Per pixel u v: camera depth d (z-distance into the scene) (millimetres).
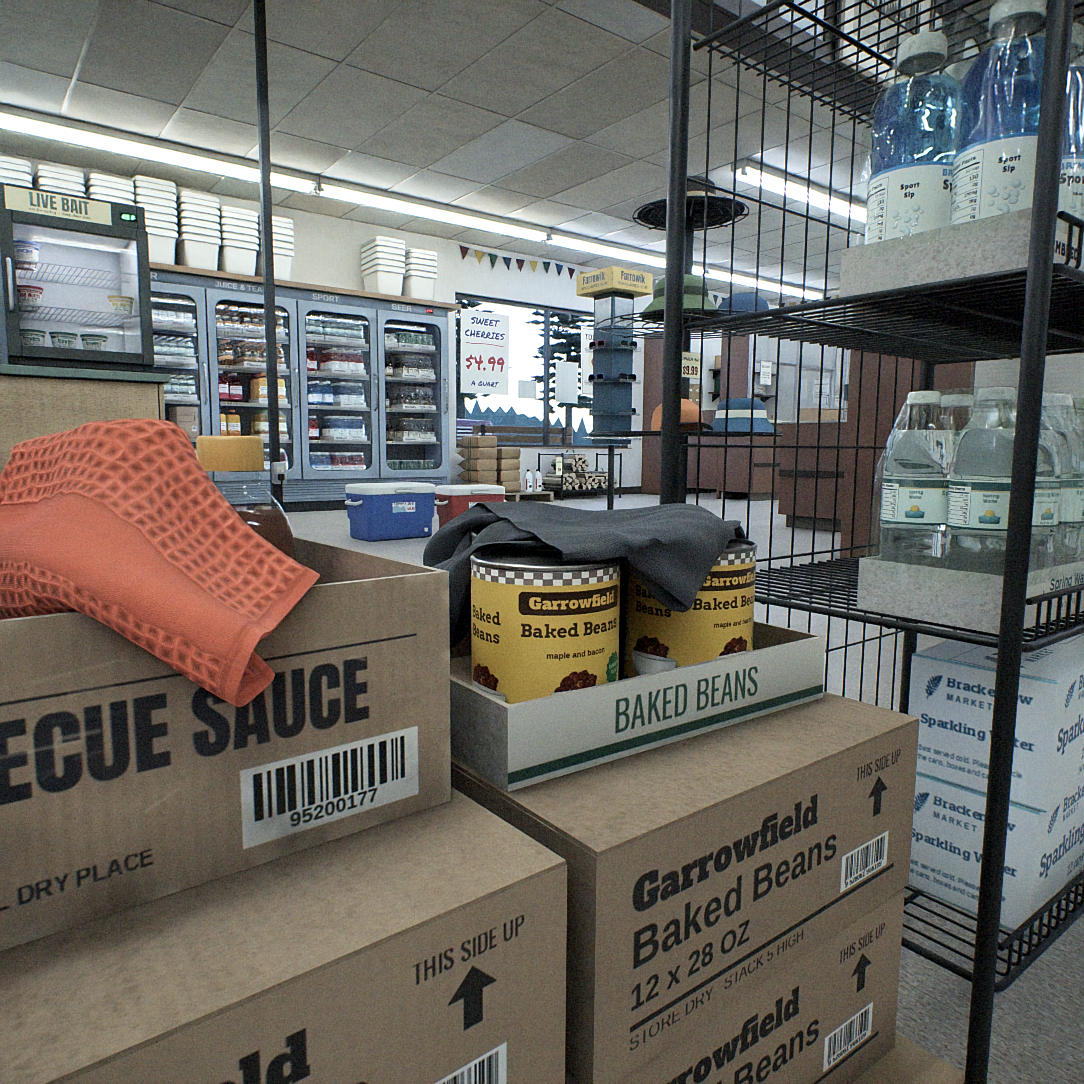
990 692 737
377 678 395
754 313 808
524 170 6248
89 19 4079
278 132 5512
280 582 350
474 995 343
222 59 4490
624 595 710
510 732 440
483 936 343
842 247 8551
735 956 458
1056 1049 773
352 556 498
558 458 8826
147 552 313
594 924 383
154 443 343
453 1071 340
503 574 485
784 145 5686
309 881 351
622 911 393
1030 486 602
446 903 335
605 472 9373
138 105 5102
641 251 8651
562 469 8884
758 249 964
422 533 5138
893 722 562
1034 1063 755
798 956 501
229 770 351
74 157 6025
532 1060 370
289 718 367
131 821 327
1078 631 687
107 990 280
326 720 379
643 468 10371
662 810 422
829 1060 542
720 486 9355
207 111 5189
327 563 529
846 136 5533
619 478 9461
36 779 303
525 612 482
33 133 5284
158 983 284
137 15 4038
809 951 513
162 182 6151
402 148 5803
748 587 585
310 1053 295
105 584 294
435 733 421
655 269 9655
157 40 4284
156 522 326
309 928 317
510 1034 359
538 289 9094
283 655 362
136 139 5567
